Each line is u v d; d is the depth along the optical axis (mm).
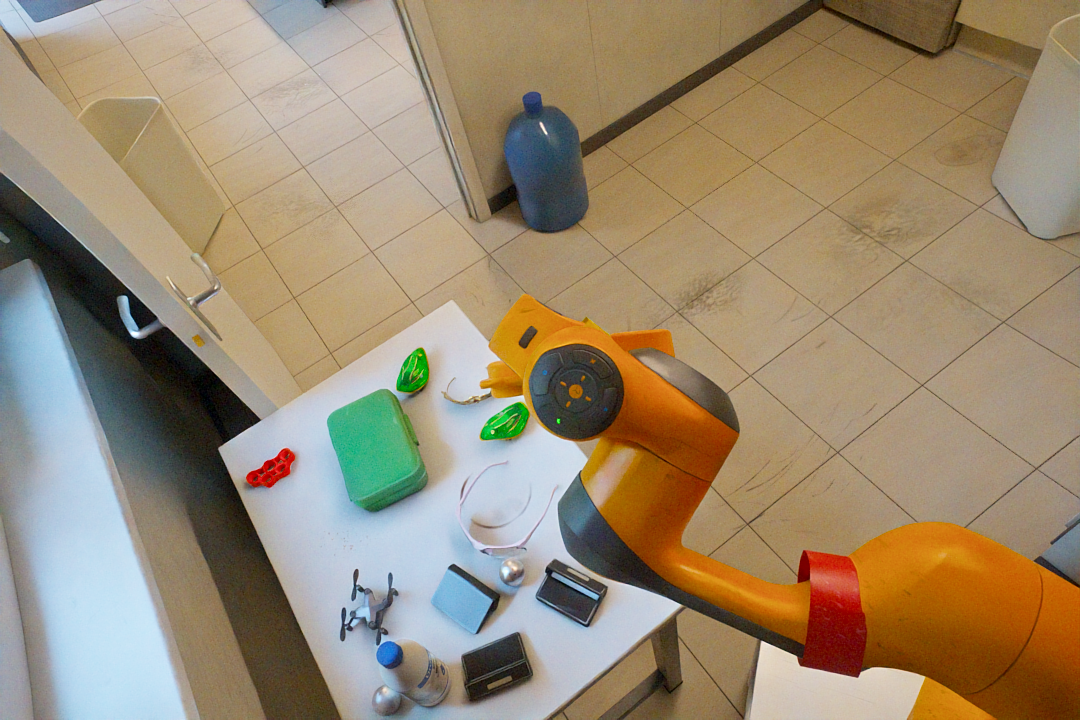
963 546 516
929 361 2130
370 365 1512
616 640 1126
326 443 1420
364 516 1317
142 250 1231
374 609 1193
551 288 2526
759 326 2294
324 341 2558
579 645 1131
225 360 1337
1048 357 2080
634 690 1633
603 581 1180
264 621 1622
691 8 2725
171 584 1304
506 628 1164
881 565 529
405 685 1002
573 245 2624
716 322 2330
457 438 1377
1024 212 2312
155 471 1583
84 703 968
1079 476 1887
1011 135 2295
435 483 1331
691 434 546
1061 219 2218
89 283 2062
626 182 2762
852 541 1878
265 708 1347
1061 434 1952
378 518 1310
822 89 2871
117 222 1192
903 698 1192
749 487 2002
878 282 2315
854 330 2230
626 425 526
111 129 2795
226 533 1760
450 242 2735
